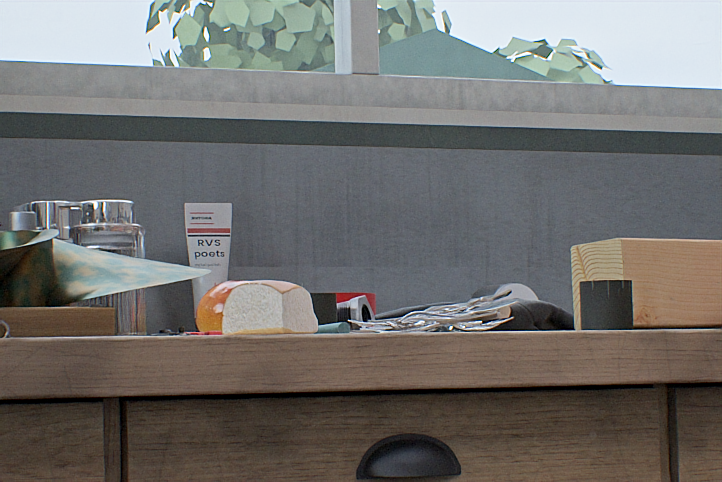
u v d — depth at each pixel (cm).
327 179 239.2
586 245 196.3
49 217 210.0
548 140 250.8
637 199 254.9
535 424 181.2
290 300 170.0
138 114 231.1
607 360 178.2
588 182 252.5
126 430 167.1
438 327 185.9
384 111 242.8
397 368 170.5
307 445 172.8
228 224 226.7
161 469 167.7
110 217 195.7
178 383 163.1
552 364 176.1
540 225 249.4
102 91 234.8
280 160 237.1
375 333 170.3
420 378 171.2
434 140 244.8
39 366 158.9
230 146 234.9
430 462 174.2
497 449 179.6
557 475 181.6
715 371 182.3
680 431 186.8
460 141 246.1
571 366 176.8
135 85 236.4
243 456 170.5
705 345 182.1
